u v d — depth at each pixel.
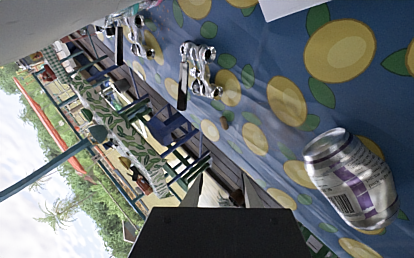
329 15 0.218
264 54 0.305
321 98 0.281
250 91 0.367
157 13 0.429
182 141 1.970
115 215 49.051
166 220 0.166
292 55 0.275
